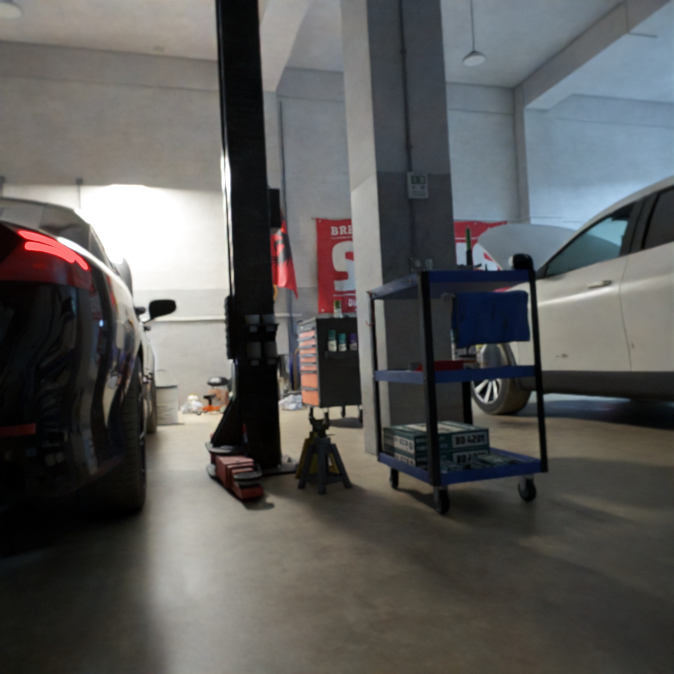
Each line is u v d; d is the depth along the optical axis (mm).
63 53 7443
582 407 5506
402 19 3289
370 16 3260
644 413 4795
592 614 1284
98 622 1380
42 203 2324
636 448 3247
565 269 5294
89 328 1699
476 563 1629
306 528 2055
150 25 7102
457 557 1684
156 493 2758
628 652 1119
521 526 1944
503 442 3704
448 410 3291
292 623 1320
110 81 7592
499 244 5579
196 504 2497
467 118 9129
